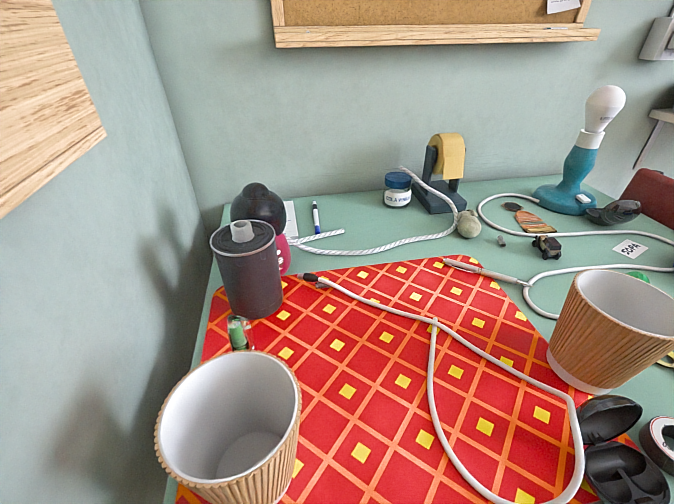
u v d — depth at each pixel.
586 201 0.687
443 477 0.305
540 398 0.366
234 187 0.746
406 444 0.328
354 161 0.764
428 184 0.709
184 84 0.615
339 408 0.358
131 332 0.393
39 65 0.198
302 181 0.768
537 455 0.319
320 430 0.340
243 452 0.320
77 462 0.279
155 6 0.545
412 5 0.604
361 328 0.449
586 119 0.647
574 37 0.638
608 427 0.319
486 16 0.637
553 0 0.636
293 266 0.565
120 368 0.361
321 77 0.651
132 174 0.443
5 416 0.218
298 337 0.437
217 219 0.783
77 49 0.349
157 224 0.508
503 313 0.470
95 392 0.314
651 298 0.359
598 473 0.302
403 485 0.300
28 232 0.255
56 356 0.269
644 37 0.725
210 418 0.295
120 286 0.380
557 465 0.312
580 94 0.773
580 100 0.782
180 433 0.258
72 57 0.232
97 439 0.309
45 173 0.193
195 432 0.278
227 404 0.305
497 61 0.696
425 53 0.661
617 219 0.619
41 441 0.245
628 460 0.309
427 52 0.661
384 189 0.820
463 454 0.321
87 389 0.303
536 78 0.732
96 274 0.337
